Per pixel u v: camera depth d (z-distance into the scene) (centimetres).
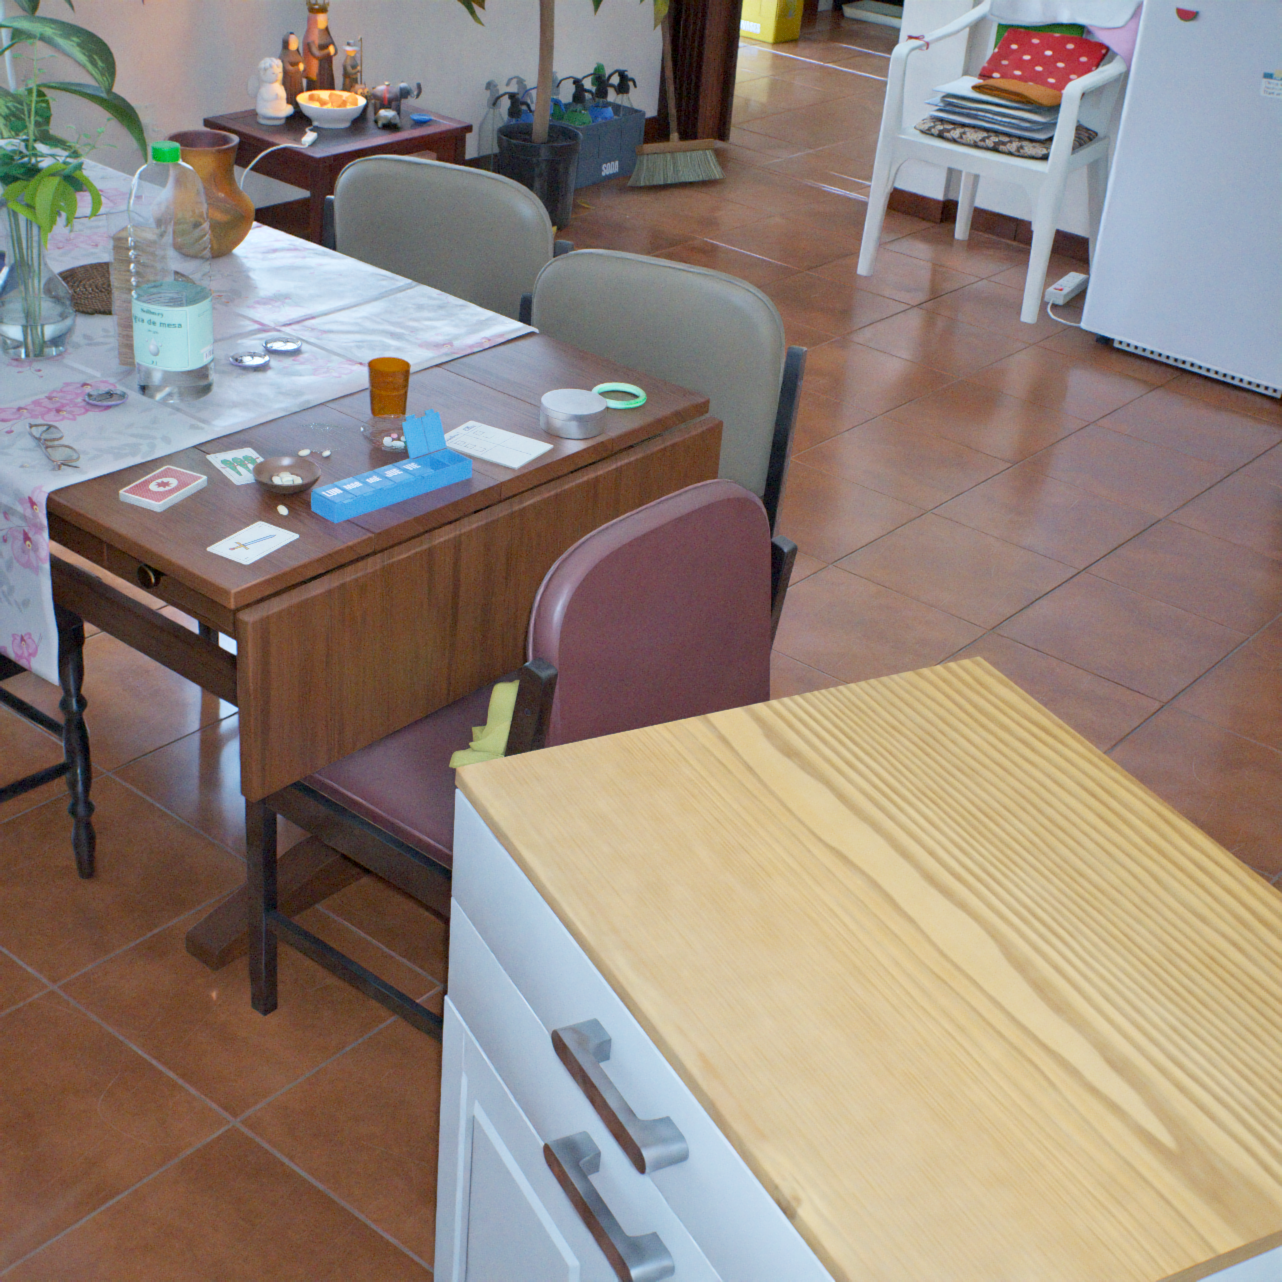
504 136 580.5
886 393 488.1
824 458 449.7
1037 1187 140.5
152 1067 257.1
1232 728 356.0
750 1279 145.1
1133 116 497.7
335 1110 252.8
